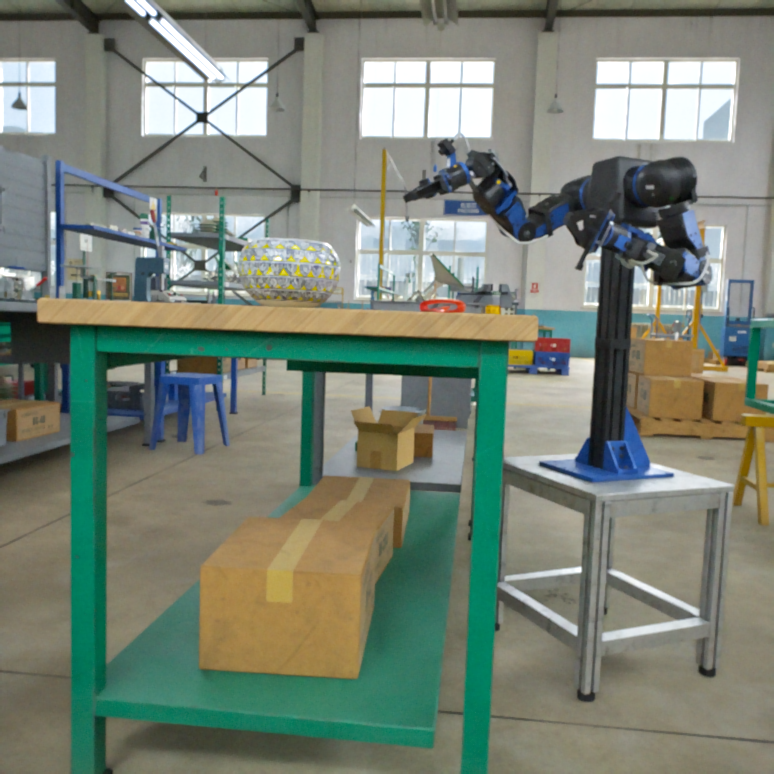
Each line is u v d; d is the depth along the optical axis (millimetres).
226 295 20888
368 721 1268
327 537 1620
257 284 1436
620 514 1688
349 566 1437
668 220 1730
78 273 21324
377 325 1172
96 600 1302
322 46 19887
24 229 4455
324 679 1409
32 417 3847
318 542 1582
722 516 1811
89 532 1286
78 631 1304
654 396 5966
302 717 1275
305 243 1432
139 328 1248
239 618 1414
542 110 19306
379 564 1953
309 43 19813
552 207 1939
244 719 1286
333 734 1270
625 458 1903
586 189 1927
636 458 1938
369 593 1604
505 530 2055
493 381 1189
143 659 1462
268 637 1414
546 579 2128
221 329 1203
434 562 2112
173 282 6486
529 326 1147
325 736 1272
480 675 1231
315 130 19984
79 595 1298
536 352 12756
